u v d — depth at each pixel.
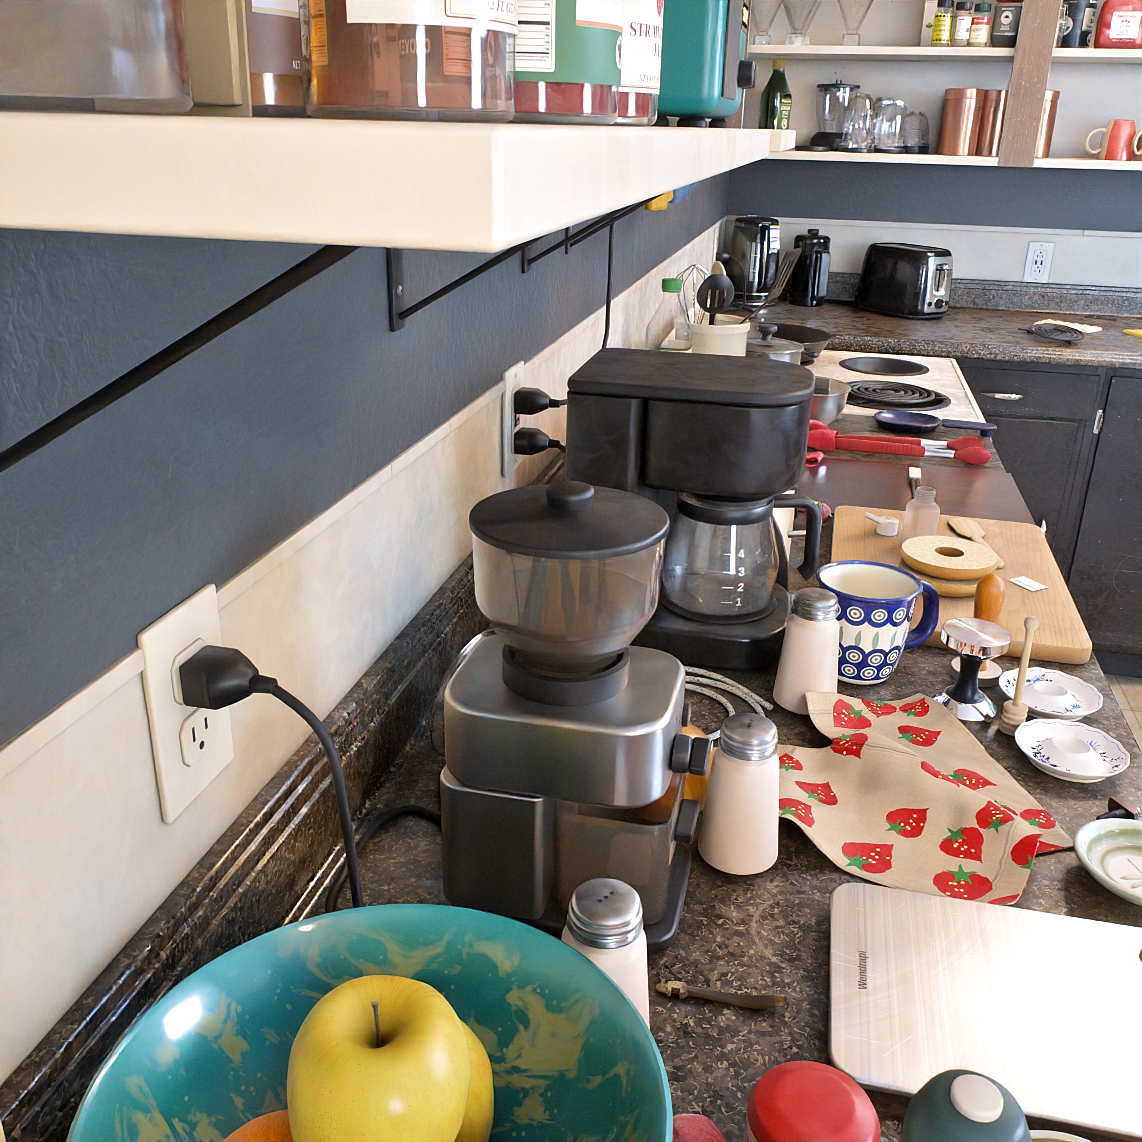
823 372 2.354
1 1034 0.479
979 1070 0.585
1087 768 0.885
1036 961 0.663
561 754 0.637
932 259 2.970
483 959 0.568
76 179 0.193
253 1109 0.530
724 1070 0.603
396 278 0.815
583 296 1.479
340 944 0.566
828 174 3.227
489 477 1.130
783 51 2.894
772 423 0.947
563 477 1.398
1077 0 2.787
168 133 0.187
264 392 0.648
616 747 0.627
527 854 0.670
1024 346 2.694
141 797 0.566
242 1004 0.540
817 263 3.165
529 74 0.396
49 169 0.194
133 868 0.566
